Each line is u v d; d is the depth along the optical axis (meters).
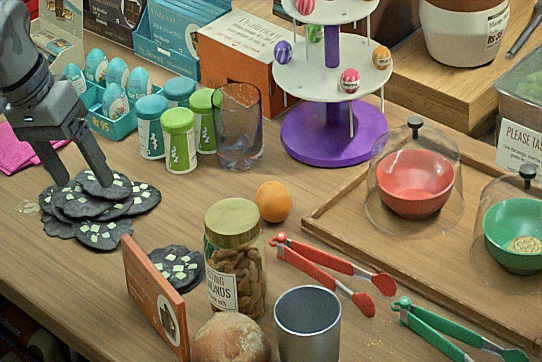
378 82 1.712
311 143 1.775
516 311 1.456
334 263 1.538
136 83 1.869
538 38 1.959
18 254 1.623
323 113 1.838
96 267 1.590
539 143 1.653
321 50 1.798
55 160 1.539
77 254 1.616
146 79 1.875
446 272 1.526
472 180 1.687
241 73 1.870
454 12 1.830
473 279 1.511
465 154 1.716
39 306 1.533
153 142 1.778
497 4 1.837
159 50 2.067
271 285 1.538
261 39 1.877
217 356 1.358
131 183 1.713
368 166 1.705
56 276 1.579
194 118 1.746
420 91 1.871
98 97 1.930
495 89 1.864
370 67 1.748
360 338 1.446
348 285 1.528
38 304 1.535
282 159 1.772
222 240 1.418
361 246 1.557
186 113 1.748
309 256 1.560
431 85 1.855
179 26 2.009
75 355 1.575
